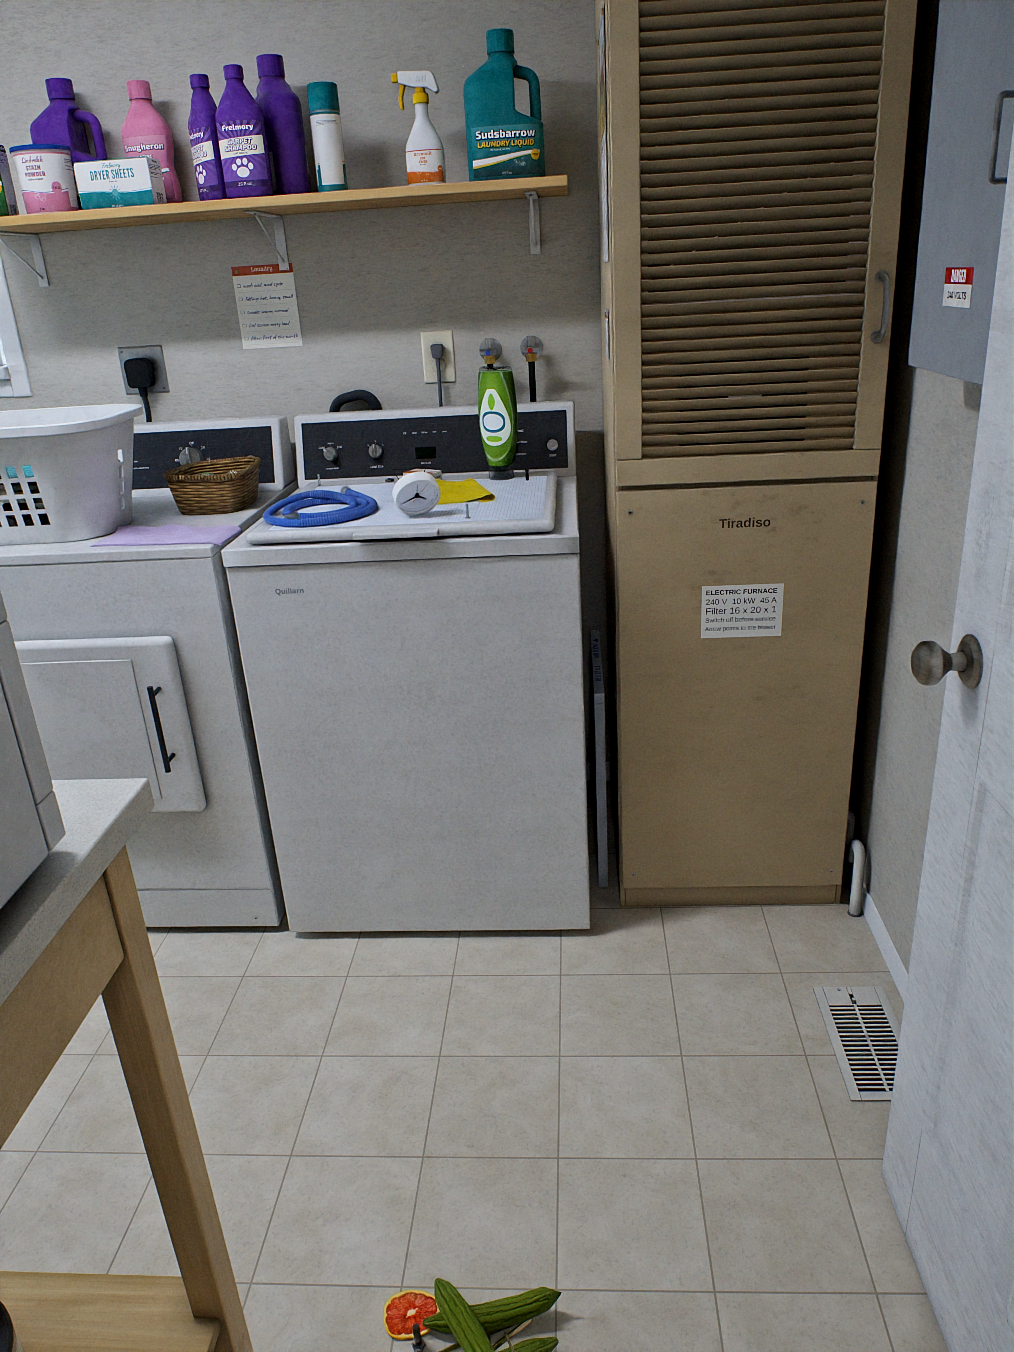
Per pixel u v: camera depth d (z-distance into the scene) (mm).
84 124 2209
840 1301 1352
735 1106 1681
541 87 2129
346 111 2169
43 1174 1627
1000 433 1024
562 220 2231
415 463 2316
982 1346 1159
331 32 2111
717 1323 1334
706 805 2096
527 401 2394
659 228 1662
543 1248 1455
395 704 1939
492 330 2334
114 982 1013
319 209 2162
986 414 1054
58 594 1915
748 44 1552
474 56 2113
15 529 1948
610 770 2713
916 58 1673
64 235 2304
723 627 1937
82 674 1938
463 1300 1318
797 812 2090
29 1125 1727
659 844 2141
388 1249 1467
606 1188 1545
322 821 2056
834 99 1577
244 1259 1464
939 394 1628
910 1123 1383
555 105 2141
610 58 1568
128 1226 1526
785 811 2091
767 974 1989
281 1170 1611
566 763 1968
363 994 2003
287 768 2010
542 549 1794
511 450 2133
